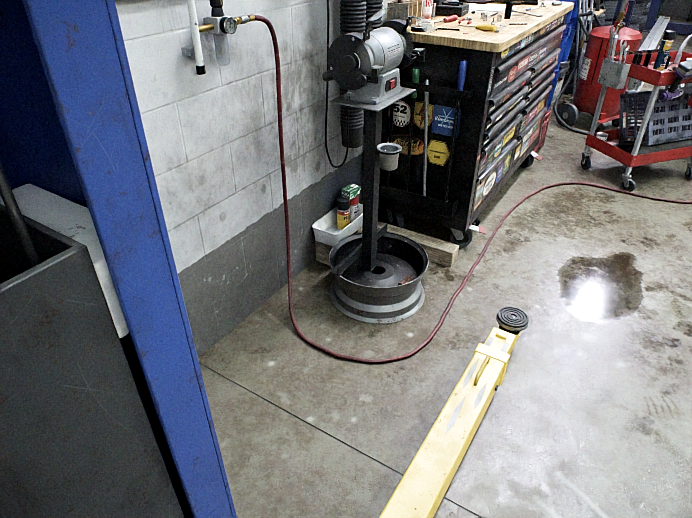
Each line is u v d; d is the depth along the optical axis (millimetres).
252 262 2128
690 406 1808
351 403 1828
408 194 2517
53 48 330
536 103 2933
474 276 2469
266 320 2200
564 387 1887
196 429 604
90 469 492
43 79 445
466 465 1620
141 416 532
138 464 551
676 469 1599
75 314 423
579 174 3444
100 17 351
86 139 371
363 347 2065
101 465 503
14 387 395
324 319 2207
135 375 681
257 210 2047
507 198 3146
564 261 2576
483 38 2050
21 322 384
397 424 1752
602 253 2638
